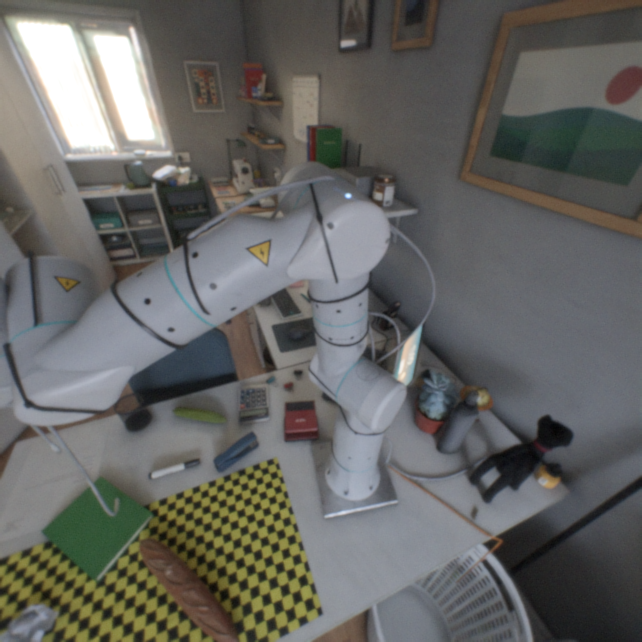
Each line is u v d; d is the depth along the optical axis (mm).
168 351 379
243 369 2217
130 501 820
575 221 740
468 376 1186
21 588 696
